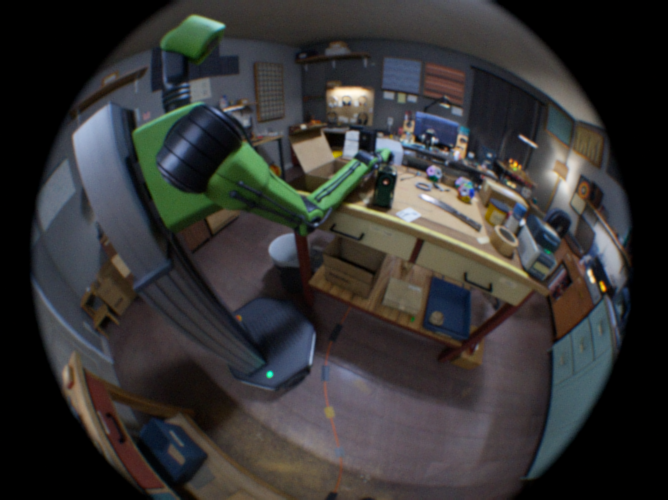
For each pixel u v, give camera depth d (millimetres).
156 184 209
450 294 1007
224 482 300
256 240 1788
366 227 614
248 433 663
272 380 722
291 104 2536
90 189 92
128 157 154
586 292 460
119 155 119
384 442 654
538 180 1483
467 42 655
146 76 483
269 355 809
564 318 706
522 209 413
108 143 87
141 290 235
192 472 256
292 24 955
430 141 1832
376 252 1015
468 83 1309
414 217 554
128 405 247
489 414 621
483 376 835
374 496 380
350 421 762
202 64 942
